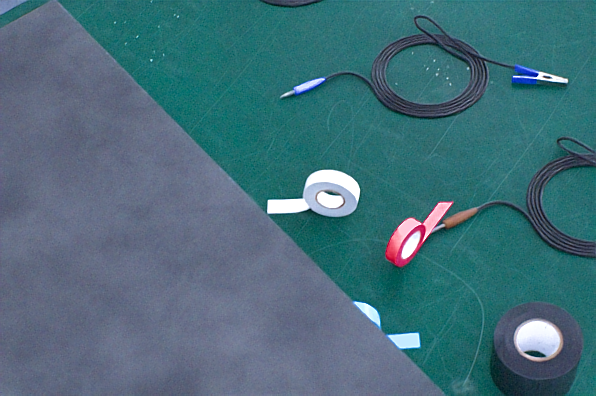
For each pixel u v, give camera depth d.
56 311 0.776
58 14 0.986
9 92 0.926
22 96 0.921
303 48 1.275
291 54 1.270
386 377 0.723
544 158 1.141
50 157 0.873
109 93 0.914
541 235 1.074
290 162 1.164
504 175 1.131
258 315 0.762
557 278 1.044
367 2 1.319
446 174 1.138
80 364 0.747
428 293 1.046
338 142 1.177
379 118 1.195
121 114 0.897
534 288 1.039
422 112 1.191
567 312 0.961
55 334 0.764
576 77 1.214
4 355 0.755
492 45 1.256
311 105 1.215
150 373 0.738
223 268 0.790
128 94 0.911
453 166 1.144
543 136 1.161
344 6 1.317
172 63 1.276
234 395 0.723
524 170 1.133
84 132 0.887
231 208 0.825
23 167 0.868
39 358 0.752
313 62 1.259
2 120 0.904
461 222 1.096
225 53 1.280
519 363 0.932
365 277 1.063
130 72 1.273
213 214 0.822
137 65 1.279
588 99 1.191
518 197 1.111
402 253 1.065
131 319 0.768
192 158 0.860
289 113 1.210
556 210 1.097
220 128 1.204
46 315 0.775
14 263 0.807
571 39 1.253
